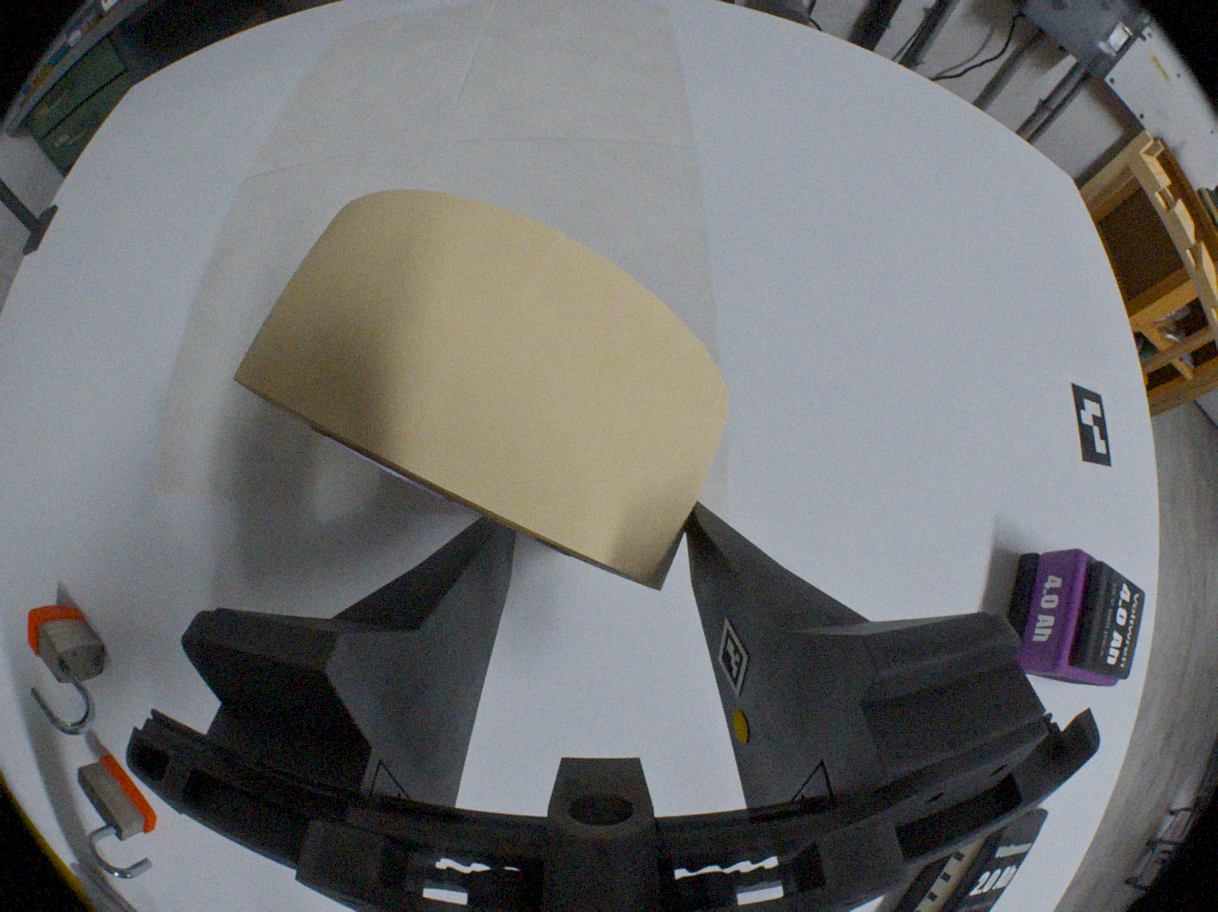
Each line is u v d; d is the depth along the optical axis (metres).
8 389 0.170
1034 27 0.428
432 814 0.052
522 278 0.080
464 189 0.231
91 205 0.217
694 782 0.179
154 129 0.239
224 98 0.247
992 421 0.231
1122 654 0.143
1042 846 0.168
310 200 0.224
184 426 0.191
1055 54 0.459
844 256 0.243
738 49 0.286
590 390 0.084
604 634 0.191
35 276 0.195
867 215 0.254
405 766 0.062
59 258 0.202
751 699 0.082
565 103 0.252
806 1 0.680
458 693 0.085
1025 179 0.304
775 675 0.073
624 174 0.241
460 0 0.284
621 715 0.184
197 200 0.221
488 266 0.079
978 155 0.297
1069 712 0.195
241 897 0.129
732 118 0.262
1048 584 0.181
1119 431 0.250
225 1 0.438
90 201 0.218
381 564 0.189
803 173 0.256
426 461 0.072
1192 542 1.138
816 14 0.708
